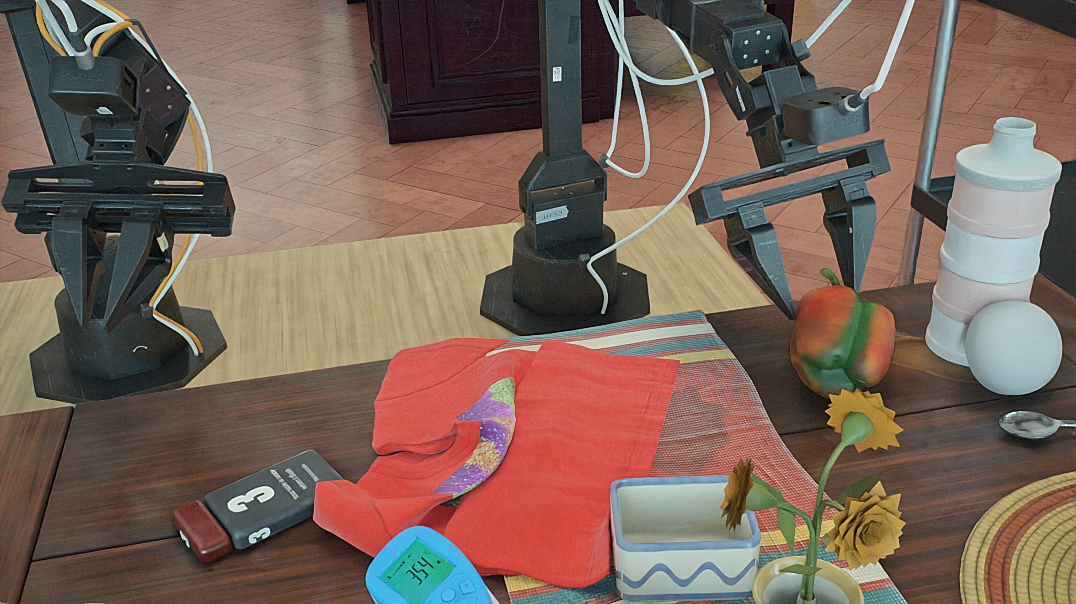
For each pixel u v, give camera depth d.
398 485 0.711
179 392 0.824
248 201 3.066
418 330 1.237
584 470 0.716
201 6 5.240
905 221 2.808
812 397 0.791
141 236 0.712
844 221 0.826
